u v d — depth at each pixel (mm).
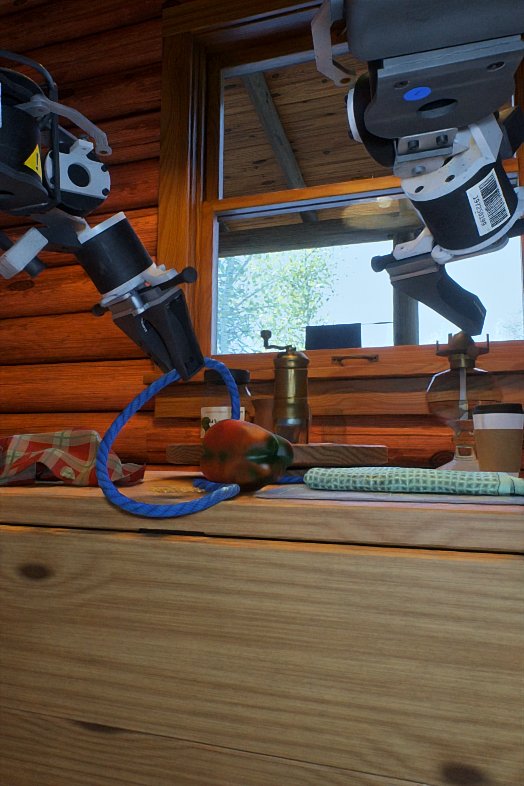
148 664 452
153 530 491
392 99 242
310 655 414
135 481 704
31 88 409
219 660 434
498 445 748
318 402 1442
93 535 481
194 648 442
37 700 481
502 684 373
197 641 441
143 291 508
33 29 1893
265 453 548
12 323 1809
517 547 404
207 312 1639
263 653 424
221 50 1740
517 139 391
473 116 269
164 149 1656
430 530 424
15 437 709
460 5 190
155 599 456
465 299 461
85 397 1693
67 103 1807
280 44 1695
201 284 1654
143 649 455
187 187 1623
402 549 419
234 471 553
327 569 416
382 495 517
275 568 428
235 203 1646
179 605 449
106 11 1808
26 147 399
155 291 486
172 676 445
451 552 408
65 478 655
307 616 417
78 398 1701
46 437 719
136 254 496
